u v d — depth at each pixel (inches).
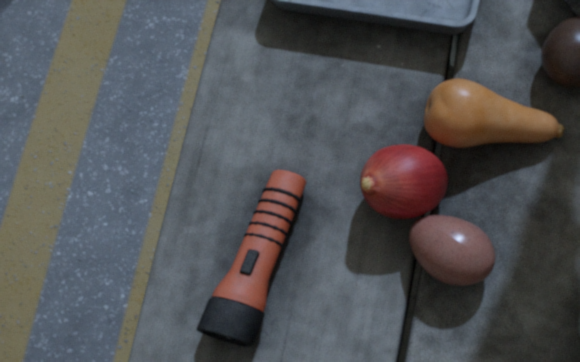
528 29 34.40
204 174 34.13
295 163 33.80
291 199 32.18
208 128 34.71
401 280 31.89
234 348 31.87
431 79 34.20
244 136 34.42
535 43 34.18
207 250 33.16
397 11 35.13
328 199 33.19
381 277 32.02
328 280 32.23
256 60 35.39
